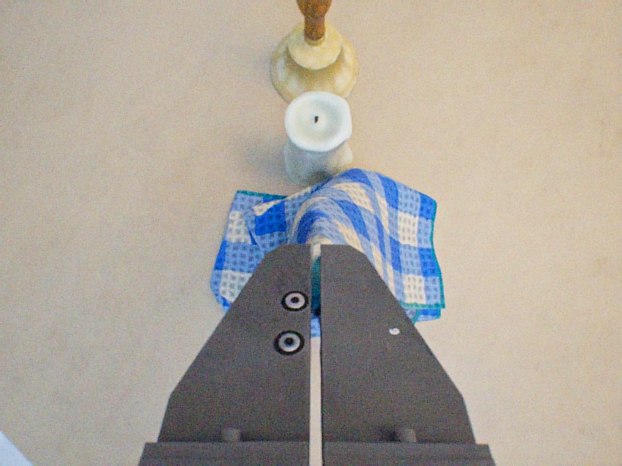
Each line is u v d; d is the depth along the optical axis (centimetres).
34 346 40.5
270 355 11.5
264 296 13.1
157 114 41.3
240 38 41.5
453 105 40.9
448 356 39.8
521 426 39.4
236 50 41.5
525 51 41.0
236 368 11.2
